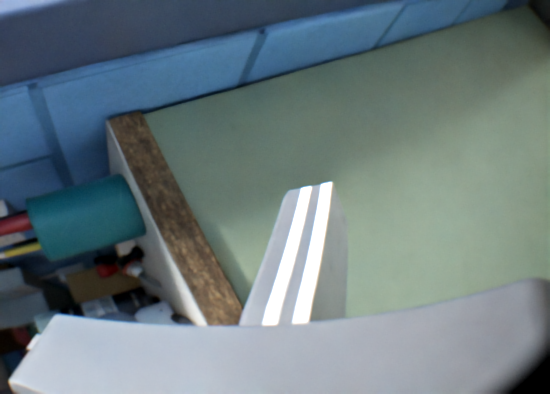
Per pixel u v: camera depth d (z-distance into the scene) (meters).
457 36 0.540
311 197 0.108
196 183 0.355
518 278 0.309
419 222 0.350
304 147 0.390
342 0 0.383
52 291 1.131
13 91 0.297
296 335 0.051
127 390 0.050
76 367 0.058
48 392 0.053
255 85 0.429
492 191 0.379
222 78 0.405
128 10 0.282
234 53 0.373
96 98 0.346
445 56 0.506
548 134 0.447
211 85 0.408
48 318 0.555
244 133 0.392
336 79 0.450
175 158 0.367
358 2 0.399
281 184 0.363
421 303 0.296
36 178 0.436
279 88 0.431
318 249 0.084
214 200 0.347
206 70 0.379
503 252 0.330
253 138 0.390
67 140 0.389
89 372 0.056
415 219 0.352
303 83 0.439
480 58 0.519
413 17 0.472
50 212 0.339
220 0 0.312
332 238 0.094
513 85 0.496
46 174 0.437
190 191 0.350
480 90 0.476
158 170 0.348
